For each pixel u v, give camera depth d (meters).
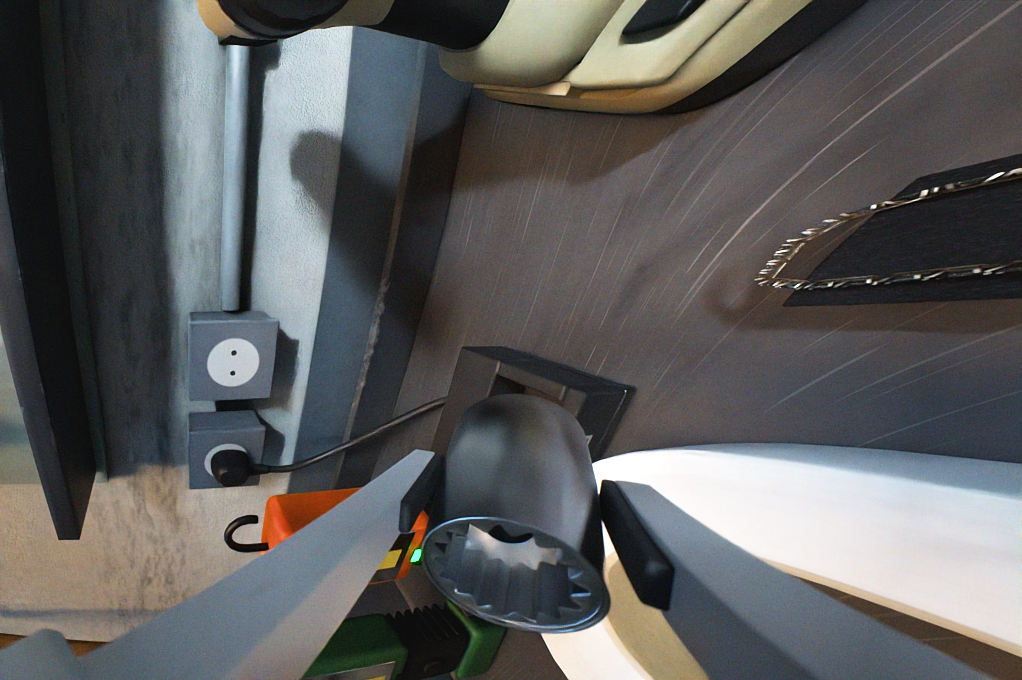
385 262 0.298
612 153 0.150
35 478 0.385
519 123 0.198
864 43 0.105
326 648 0.214
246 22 0.110
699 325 0.125
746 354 0.115
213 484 0.372
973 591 0.077
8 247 0.187
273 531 0.190
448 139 0.247
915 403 0.097
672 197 0.131
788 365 0.109
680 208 0.129
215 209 0.290
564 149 0.173
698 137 0.125
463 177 0.252
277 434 0.404
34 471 0.380
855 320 0.102
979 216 0.088
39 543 0.461
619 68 0.117
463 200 0.255
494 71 0.149
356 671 0.202
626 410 0.151
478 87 0.182
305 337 0.351
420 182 0.261
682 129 0.128
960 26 0.098
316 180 0.285
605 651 0.124
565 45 0.124
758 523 0.091
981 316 0.093
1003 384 0.092
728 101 0.119
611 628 0.122
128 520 0.450
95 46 0.230
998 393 0.092
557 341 0.188
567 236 0.177
